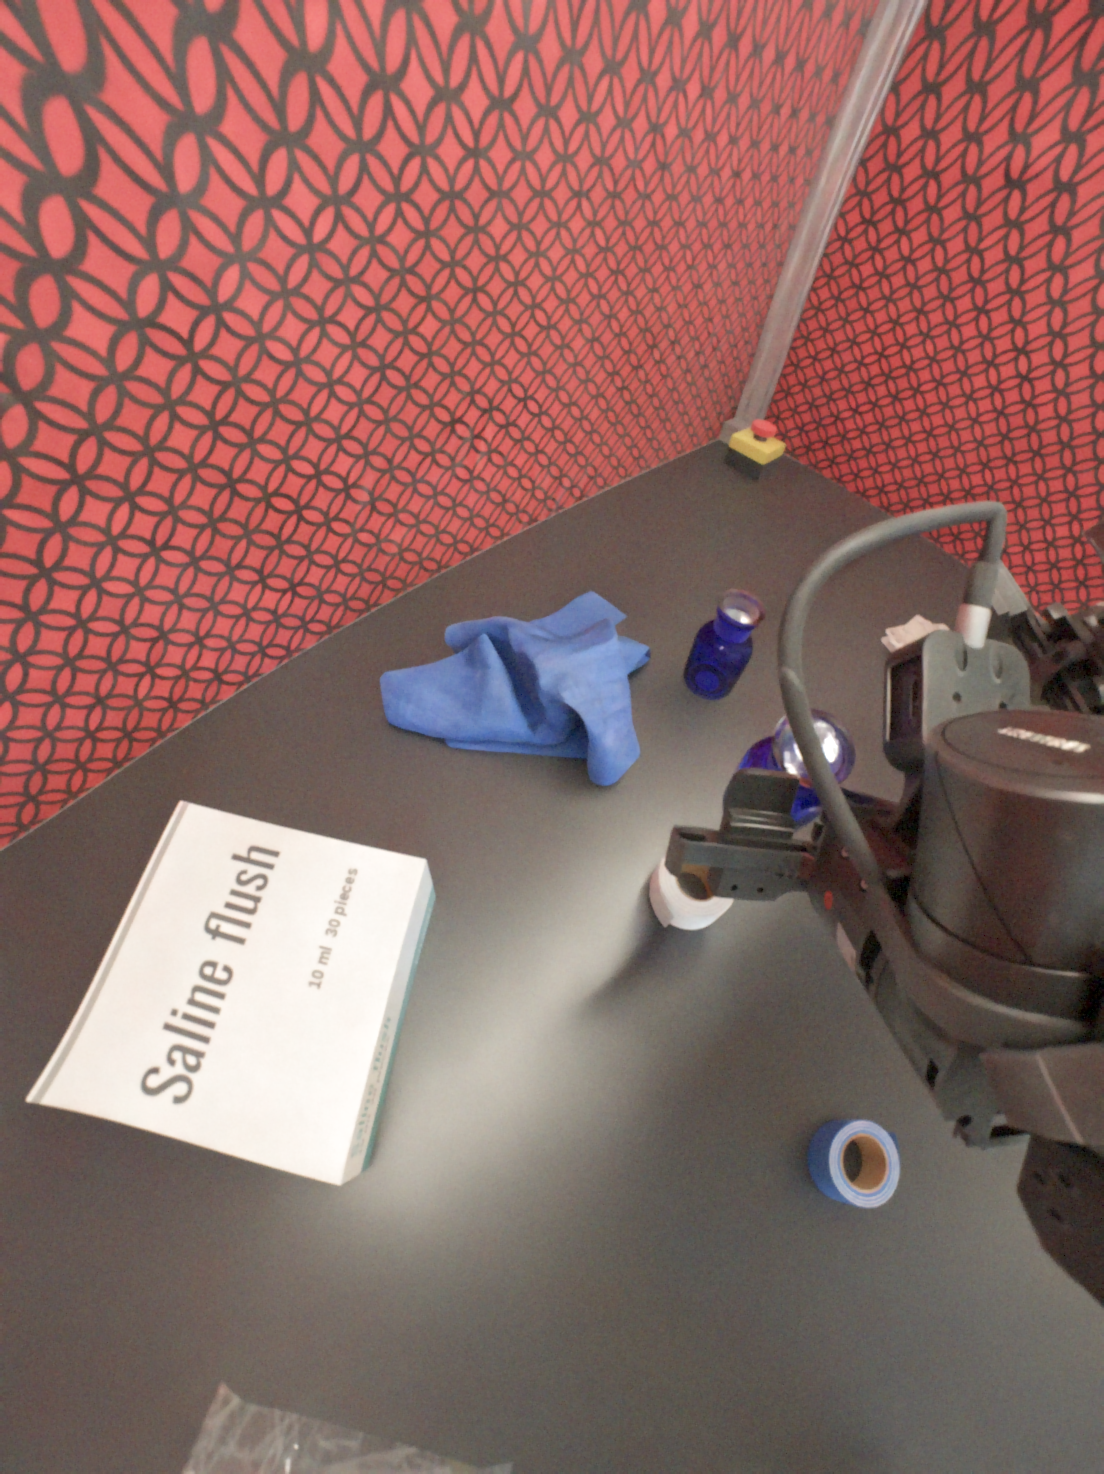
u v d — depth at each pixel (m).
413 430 0.478
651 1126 0.352
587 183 0.411
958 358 0.654
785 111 0.516
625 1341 0.278
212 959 0.312
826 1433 0.269
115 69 0.225
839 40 0.518
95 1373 0.255
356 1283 0.279
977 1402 0.284
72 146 0.226
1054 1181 0.095
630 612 0.636
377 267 0.346
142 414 0.300
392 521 0.534
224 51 0.240
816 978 0.422
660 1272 0.299
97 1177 0.291
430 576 0.631
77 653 0.361
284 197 0.280
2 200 0.223
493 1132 0.340
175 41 0.232
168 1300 0.267
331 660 0.551
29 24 0.213
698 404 0.806
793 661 0.151
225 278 0.285
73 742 0.399
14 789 0.377
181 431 0.326
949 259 0.601
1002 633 0.267
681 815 0.495
